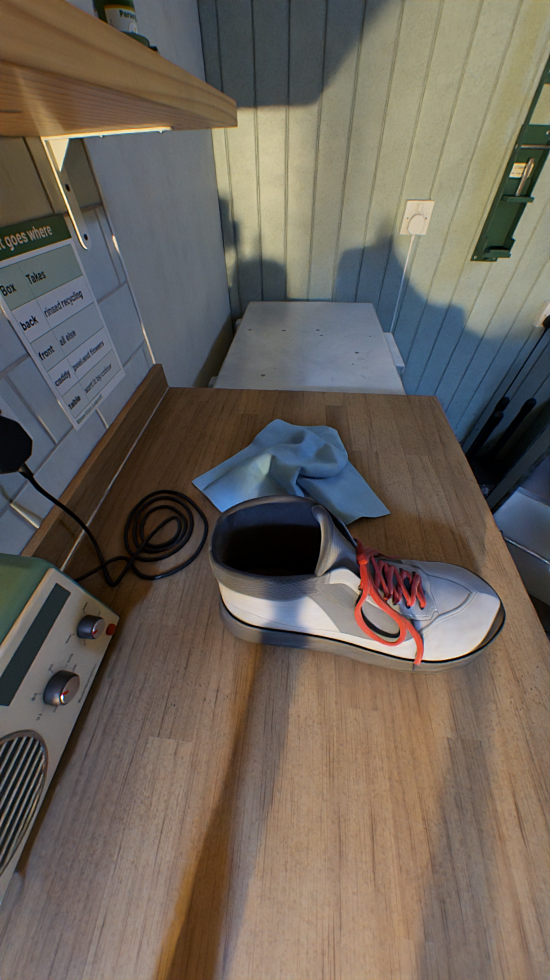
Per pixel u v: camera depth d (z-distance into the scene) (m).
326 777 0.254
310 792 0.248
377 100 0.785
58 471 0.394
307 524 0.262
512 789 0.244
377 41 0.709
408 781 0.251
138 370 0.574
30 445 0.288
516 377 1.306
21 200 0.309
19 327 0.321
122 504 0.455
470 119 0.792
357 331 0.965
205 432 0.563
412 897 0.209
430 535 0.408
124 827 0.236
